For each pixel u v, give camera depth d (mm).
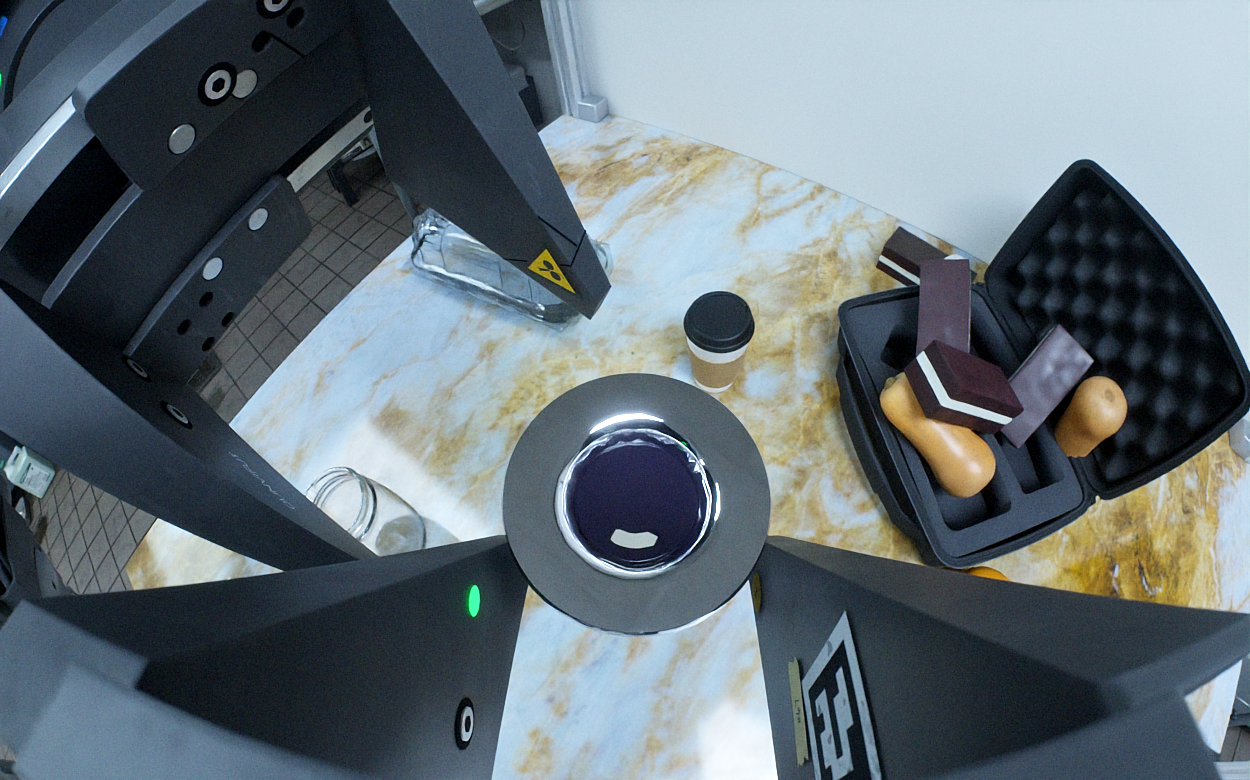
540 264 123
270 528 77
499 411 559
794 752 66
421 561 67
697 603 85
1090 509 432
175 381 93
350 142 124
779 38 553
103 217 58
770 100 641
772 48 572
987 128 472
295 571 51
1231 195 286
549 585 86
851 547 453
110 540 1419
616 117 833
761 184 711
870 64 509
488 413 559
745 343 461
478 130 90
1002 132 462
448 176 111
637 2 620
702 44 626
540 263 122
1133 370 348
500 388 574
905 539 450
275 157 89
